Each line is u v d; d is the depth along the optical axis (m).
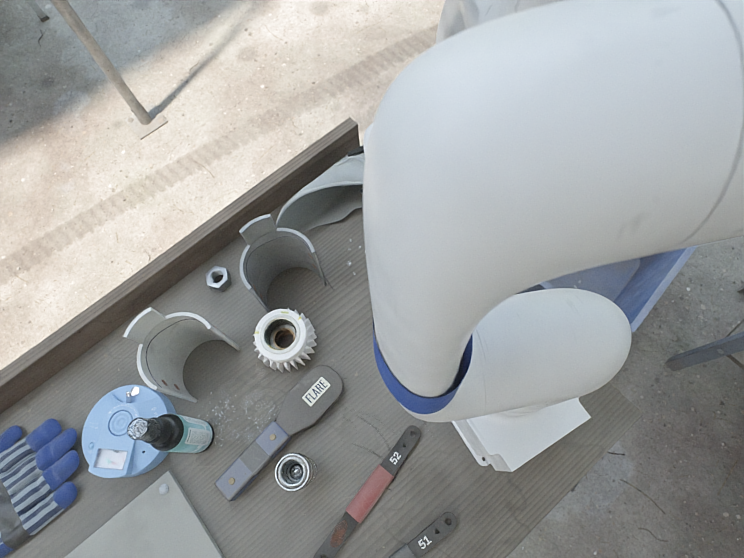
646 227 0.118
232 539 0.509
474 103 0.106
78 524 0.526
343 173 0.603
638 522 1.172
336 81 1.762
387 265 0.147
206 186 1.628
